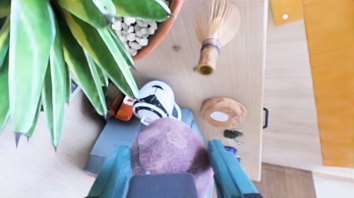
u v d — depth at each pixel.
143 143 0.180
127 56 0.172
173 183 0.082
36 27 0.098
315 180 2.224
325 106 0.363
